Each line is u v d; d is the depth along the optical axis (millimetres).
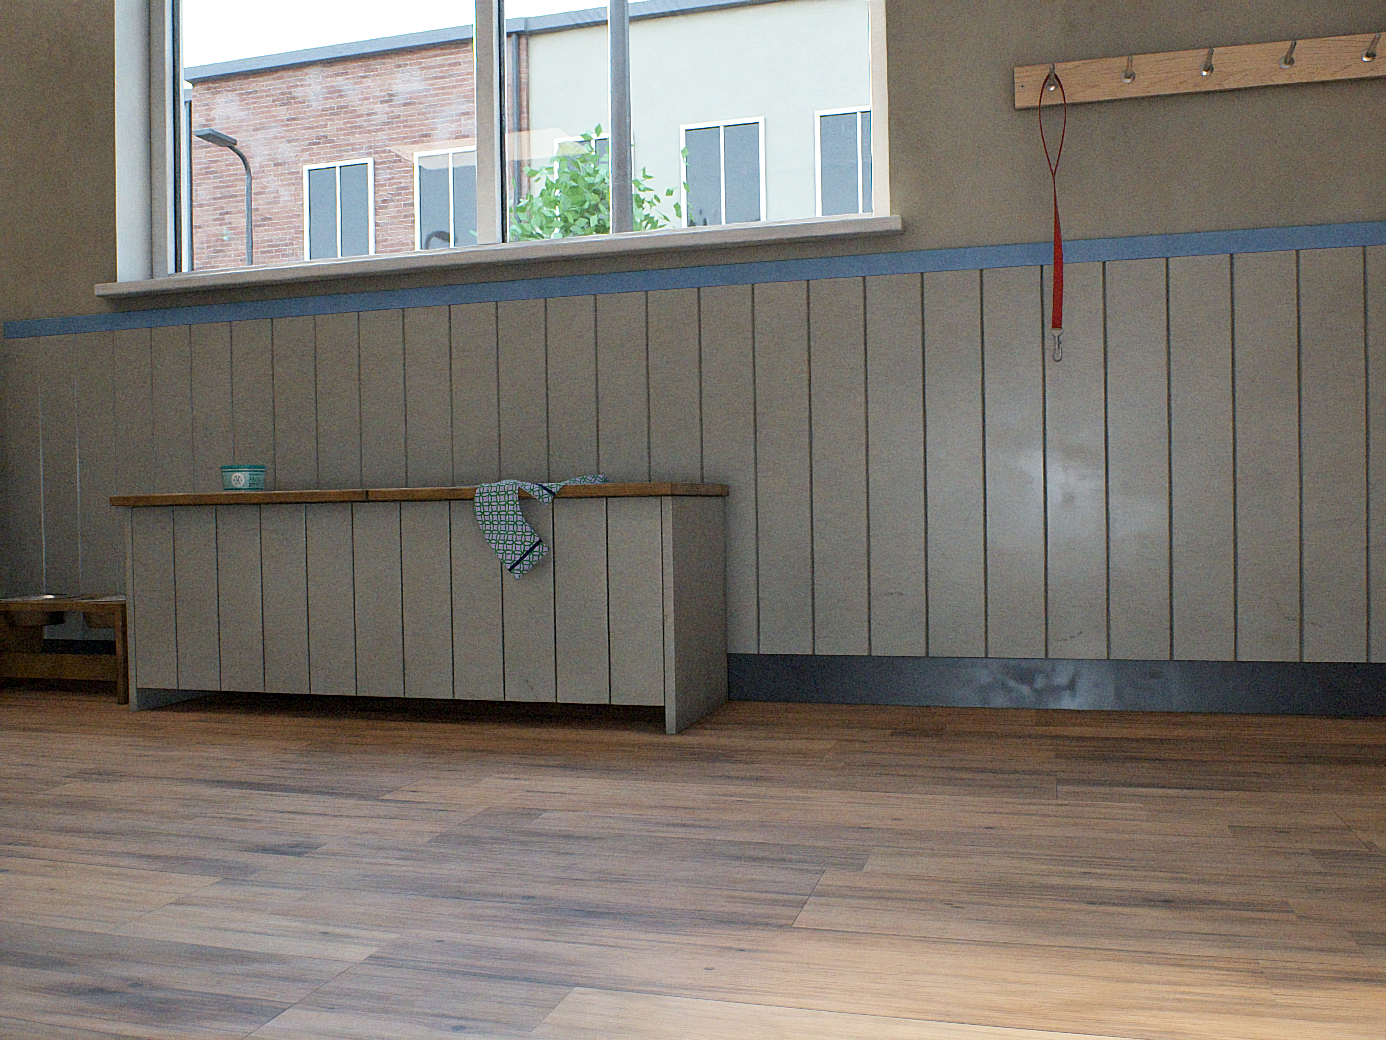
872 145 2605
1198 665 2328
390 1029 967
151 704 2590
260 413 2895
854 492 2504
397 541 2363
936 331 2449
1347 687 2254
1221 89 2280
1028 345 2400
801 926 1193
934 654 2466
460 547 2326
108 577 3032
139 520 2533
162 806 1717
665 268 2611
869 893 1291
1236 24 2282
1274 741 2034
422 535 2348
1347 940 1113
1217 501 2309
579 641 2263
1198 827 1516
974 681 2447
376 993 1041
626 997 1026
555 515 2270
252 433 2902
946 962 1091
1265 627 2291
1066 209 2378
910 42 2454
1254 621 2296
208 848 1499
